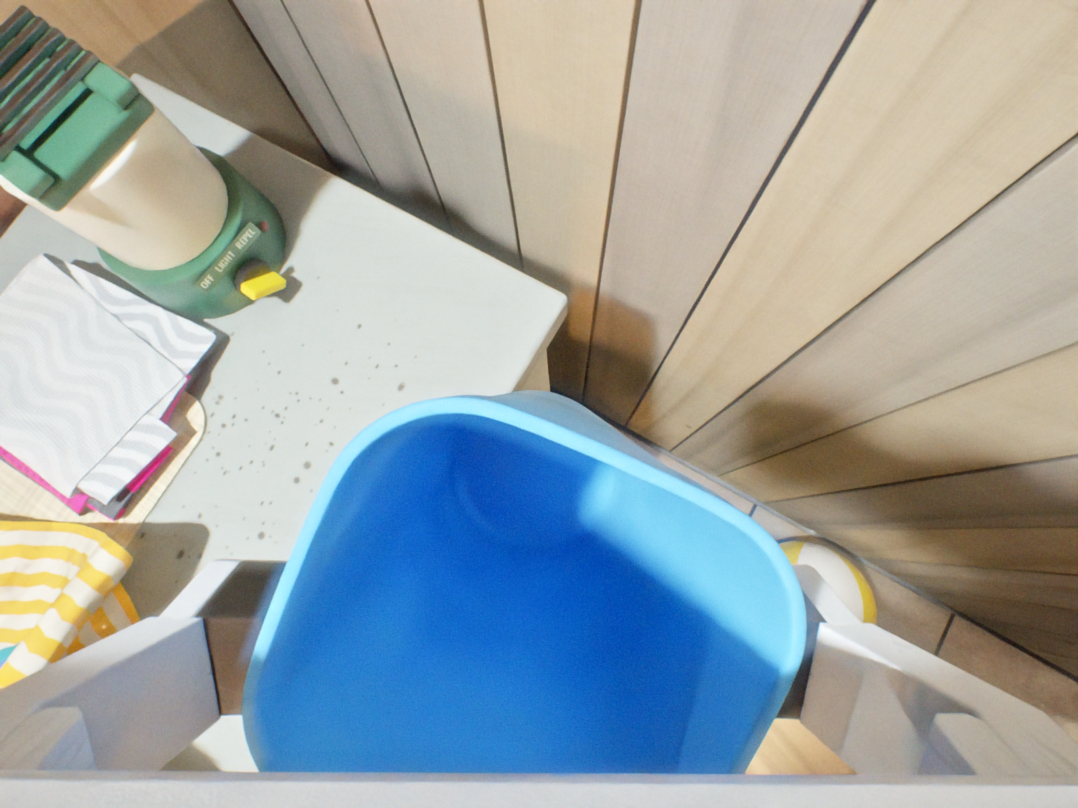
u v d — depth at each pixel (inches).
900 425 21.10
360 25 16.86
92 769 2.55
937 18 8.85
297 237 15.64
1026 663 41.37
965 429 18.96
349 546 3.59
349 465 2.75
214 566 3.66
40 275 14.39
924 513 27.56
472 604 5.36
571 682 4.63
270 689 3.09
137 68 17.94
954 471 22.07
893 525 31.66
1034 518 21.90
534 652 5.01
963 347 15.29
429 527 5.67
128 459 13.57
